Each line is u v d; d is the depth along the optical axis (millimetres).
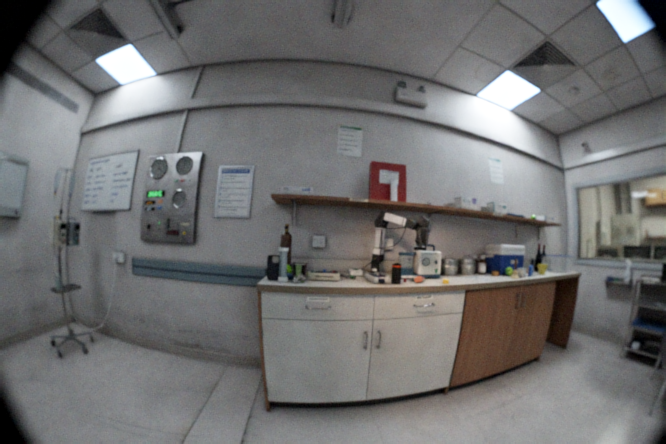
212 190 1700
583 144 1755
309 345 1234
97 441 396
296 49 1631
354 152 1862
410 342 1320
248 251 1747
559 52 989
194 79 1623
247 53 1607
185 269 1645
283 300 1216
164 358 1513
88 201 1455
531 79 1482
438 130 1983
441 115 1991
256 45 1517
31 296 781
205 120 1677
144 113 1523
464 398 1303
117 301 1534
